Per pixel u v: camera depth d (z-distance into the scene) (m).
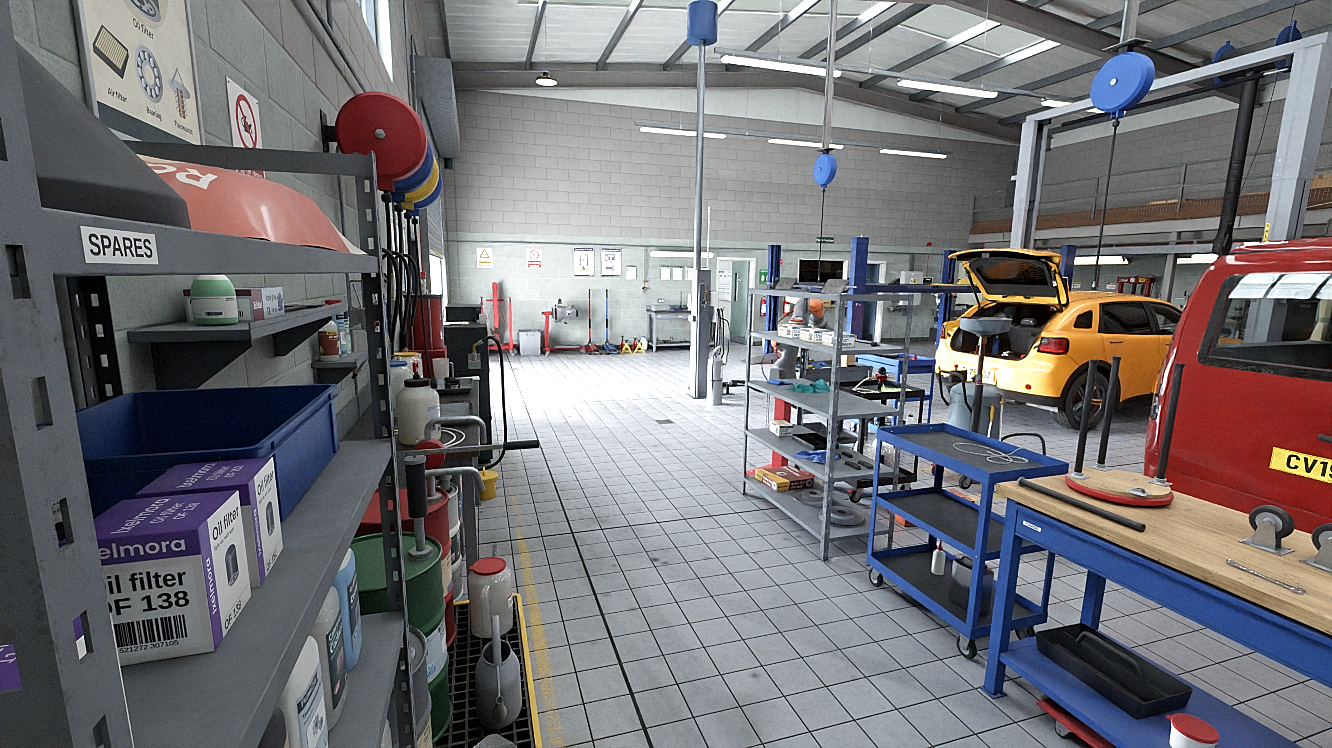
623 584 3.206
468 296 11.927
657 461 5.318
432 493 2.208
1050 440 6.158
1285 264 2.990
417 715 1.403
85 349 0.932
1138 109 13.240
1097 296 6.775
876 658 2.608
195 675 0.454
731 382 8.296
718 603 3.032
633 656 2.603
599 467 5.134
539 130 11.799
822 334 3.550
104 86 1.028
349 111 2.553
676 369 10.461
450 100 6.805
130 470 0.613
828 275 17.522
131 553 0.452
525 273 12.190
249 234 0.525
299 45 2.265
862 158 14.122
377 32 4.944
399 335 4.780
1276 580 1.543
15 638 0.219
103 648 0.252
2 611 0.216
